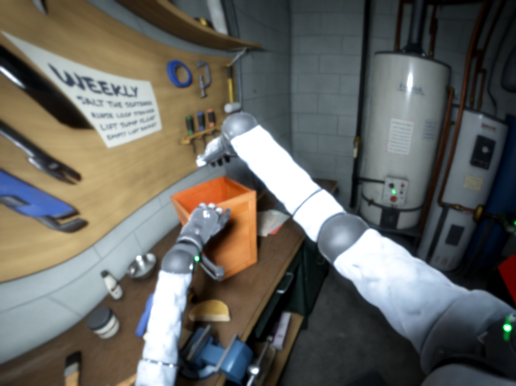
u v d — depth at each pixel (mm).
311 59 1695
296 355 1580
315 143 2266
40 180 501
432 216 2054
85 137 554
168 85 751
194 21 623
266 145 381
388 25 1359
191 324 704
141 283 808
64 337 581
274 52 1443
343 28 1442
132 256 867
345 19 1385
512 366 132
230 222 746
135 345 608
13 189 451
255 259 935
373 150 1699
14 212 482
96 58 557
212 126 1080
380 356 1613
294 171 394
